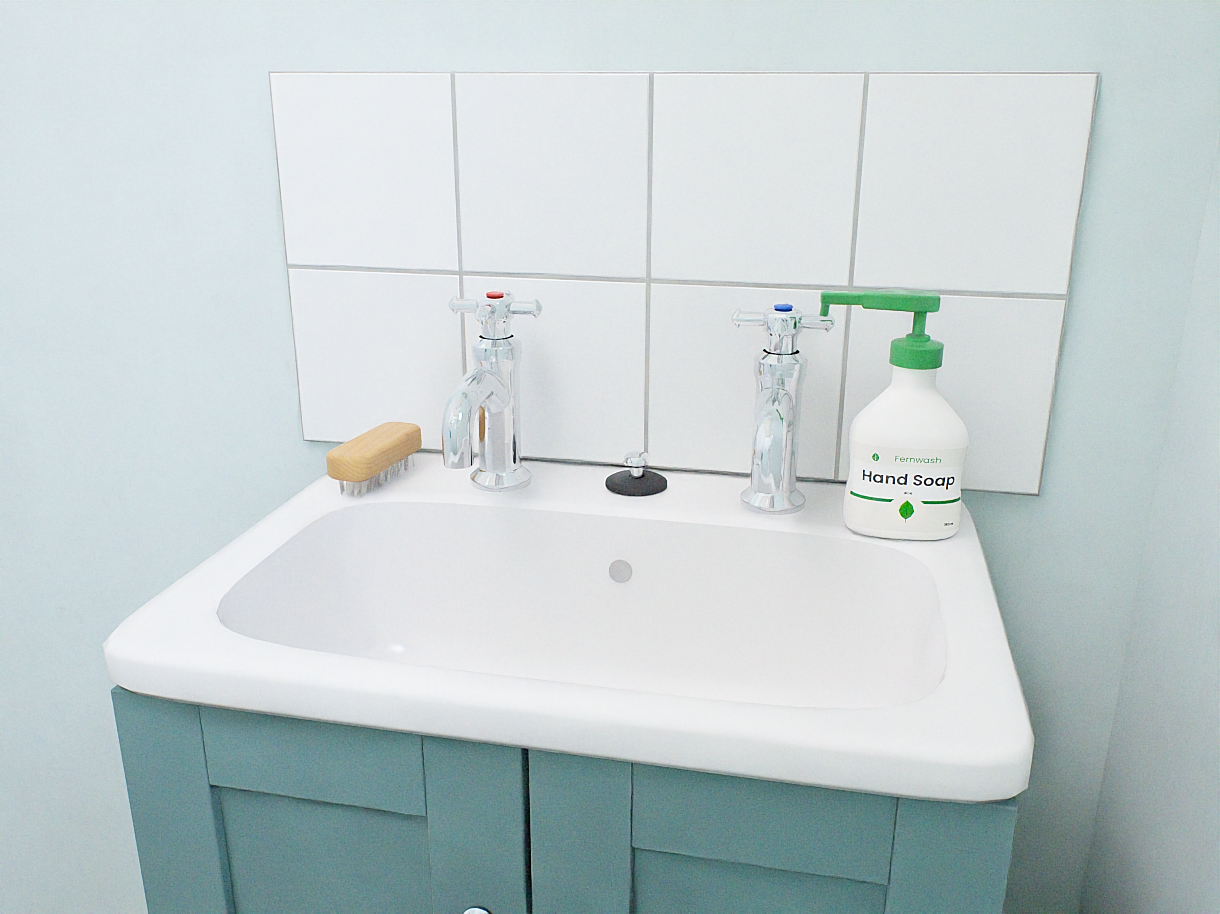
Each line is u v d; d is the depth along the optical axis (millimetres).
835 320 787
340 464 780
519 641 810
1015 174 730
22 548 1027
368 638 805
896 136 738
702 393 826
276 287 883
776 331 711
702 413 831
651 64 765
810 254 776
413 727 546
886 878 529
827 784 507
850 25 730
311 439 912
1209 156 709
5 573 1041
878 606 733
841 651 752
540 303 777
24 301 939
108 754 1088
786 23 738
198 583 655
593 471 851
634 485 801
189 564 991
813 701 758
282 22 812
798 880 550
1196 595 682
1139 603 801
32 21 855
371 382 883
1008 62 716
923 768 492
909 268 764
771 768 509
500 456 805
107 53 850
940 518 714
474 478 815
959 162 735
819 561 745
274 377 910
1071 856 893
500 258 826
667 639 786
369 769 576
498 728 535
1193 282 732
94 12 841
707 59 756
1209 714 645
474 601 811
